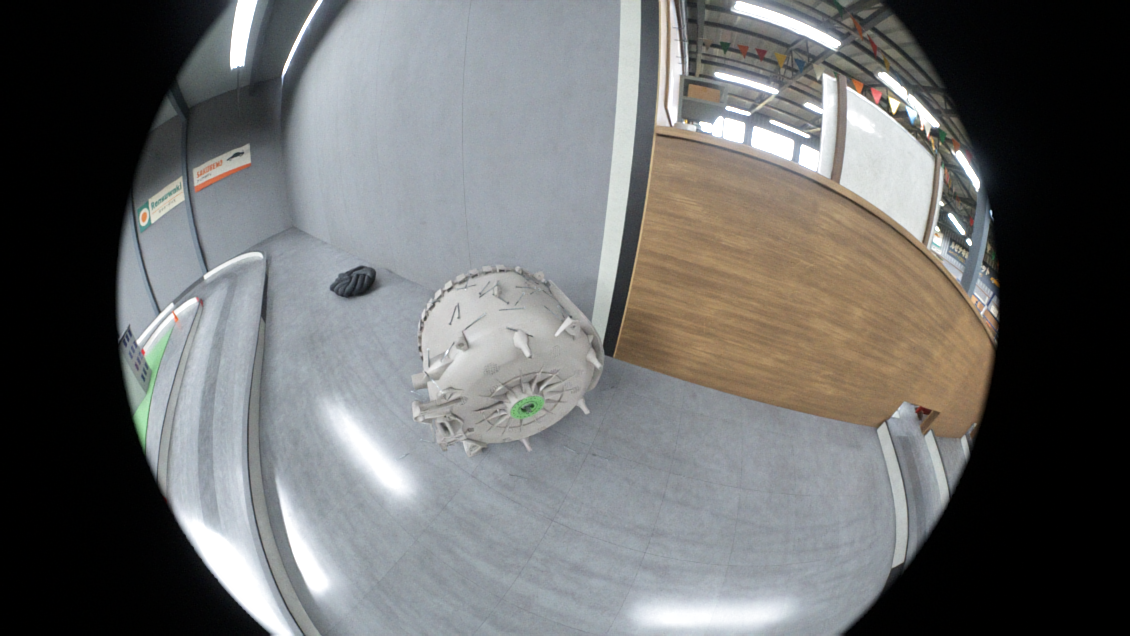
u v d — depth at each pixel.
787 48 1.665
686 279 0.867
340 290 1.405
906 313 0.348
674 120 1.255
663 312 0.970
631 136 0.720
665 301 0.945
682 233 0.800
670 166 0.714
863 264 0.461
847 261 0.503
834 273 0.551
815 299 0.629
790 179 0.529
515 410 0.628
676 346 1.010
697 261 0.818
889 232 0.341
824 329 0.640
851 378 0.607
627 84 0.630
